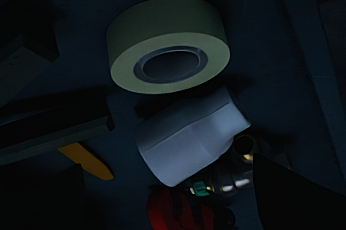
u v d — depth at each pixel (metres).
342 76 2.352
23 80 0.246
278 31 0.294
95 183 0.462
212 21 0.255
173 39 0.247
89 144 0.387
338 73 2.319
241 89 0.349
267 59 0.320
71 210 0.172
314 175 0.552
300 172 0.534
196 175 0.457
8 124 0.309
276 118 0.401
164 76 0.280
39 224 0.146
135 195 0.510
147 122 0.337
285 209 0.149
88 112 0.308
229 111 0.321
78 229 0.178
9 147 0.303
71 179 0.172
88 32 0.266
